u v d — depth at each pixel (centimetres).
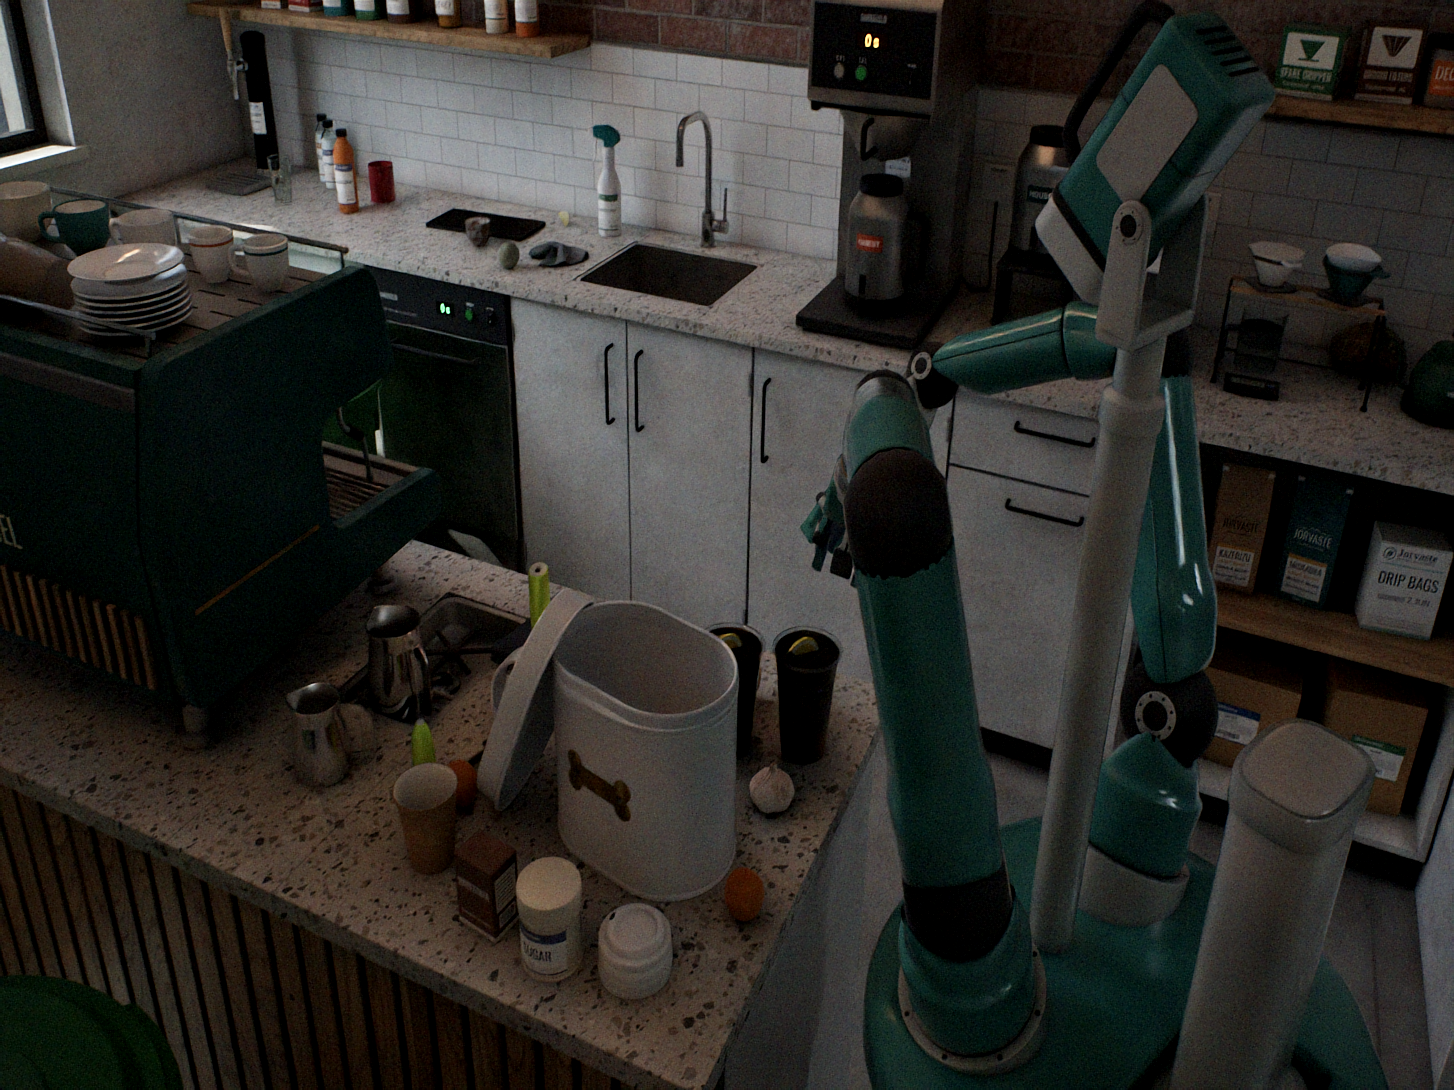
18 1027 147.5
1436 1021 245.6
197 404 146.1
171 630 149.1
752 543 323.0
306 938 147.2
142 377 140.4
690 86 348.0
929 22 262.4
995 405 279.7
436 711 179.6
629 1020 129.2
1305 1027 123.1
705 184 348.6
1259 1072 109.4
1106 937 132.1
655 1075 123.9
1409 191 279.7
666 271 356.4
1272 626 273.6
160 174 398.3
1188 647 131.2
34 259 154.0
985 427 282.7
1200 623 131.3
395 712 171.3
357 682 177.8
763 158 346.1
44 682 175.5
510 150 382.1
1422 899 274.8
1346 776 102.1
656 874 141.8
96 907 167.4
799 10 327.7
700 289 353.6
